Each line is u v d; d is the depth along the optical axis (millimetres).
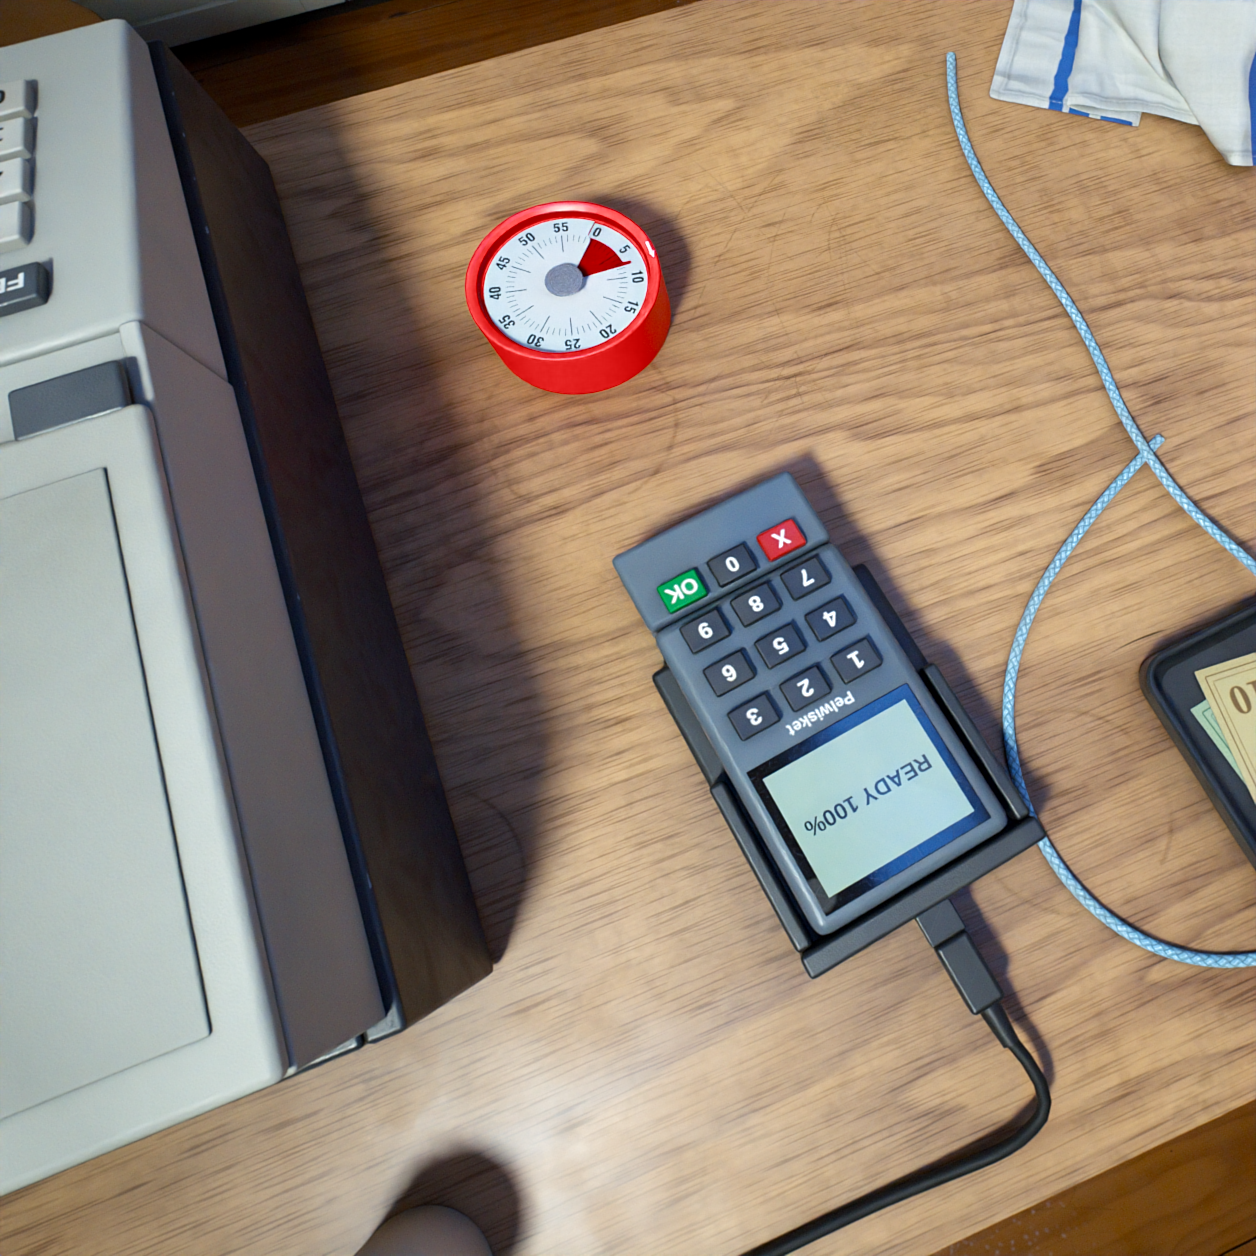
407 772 388
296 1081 388
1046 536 471
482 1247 365
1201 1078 394
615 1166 380
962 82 565
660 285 469
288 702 323
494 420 487
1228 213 537
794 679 402
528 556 464
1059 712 443
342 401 489
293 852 290
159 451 304
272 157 539
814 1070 393
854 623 412
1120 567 467
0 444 312
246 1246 370
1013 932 411
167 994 248
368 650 397
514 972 403
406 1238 347
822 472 481
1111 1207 1127
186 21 1533
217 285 396
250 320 411
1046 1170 382
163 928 253
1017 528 473
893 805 390
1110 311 515
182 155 417
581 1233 373
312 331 489
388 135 545
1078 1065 395
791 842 384
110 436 301
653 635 427
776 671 408
